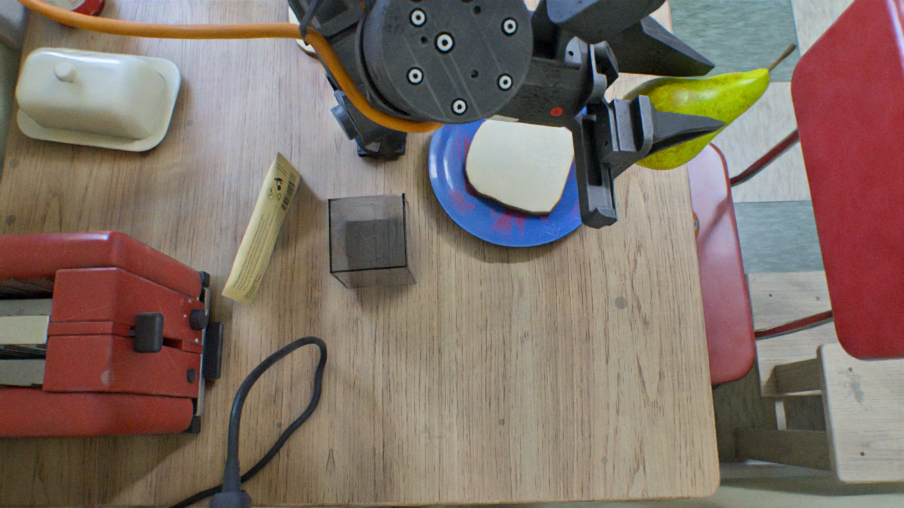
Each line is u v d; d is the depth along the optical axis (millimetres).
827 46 738
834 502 859
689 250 695
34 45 785
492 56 251
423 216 715
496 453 655
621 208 709
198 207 728
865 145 683
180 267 626
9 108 831
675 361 669
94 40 783
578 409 662
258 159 738
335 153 736
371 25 252
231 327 695
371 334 688
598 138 333
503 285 694
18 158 751
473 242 706
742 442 1325
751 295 1197
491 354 678
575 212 695
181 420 616
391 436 663
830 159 743
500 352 678
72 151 750
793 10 1588
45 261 521
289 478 657
